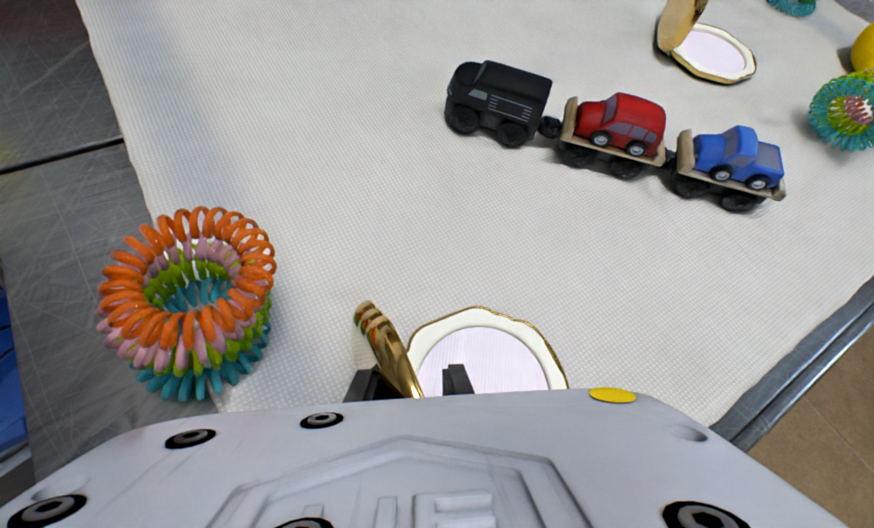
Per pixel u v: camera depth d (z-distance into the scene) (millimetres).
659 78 381
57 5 322
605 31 409
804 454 1066
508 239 266
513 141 297
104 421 187
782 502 52
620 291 258
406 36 360
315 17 357
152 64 300
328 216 255
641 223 288
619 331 244
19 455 649
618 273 264
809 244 300
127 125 270
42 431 182
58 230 229
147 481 58
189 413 193
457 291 242
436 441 66
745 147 270
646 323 248
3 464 640
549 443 65
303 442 67
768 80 405
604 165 312
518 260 259
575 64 372
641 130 273
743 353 248
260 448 65
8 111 265
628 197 298
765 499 52
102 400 191
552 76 360
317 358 212
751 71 393
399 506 51
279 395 200
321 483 57
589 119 281
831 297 279
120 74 291
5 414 745
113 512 51
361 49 344
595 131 281
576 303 249
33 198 237
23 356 195
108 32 312
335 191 265
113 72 291
